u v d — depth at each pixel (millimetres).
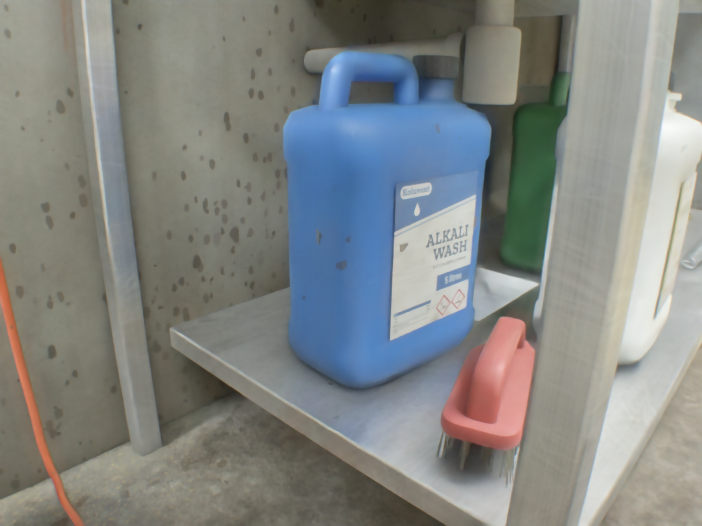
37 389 584
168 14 597
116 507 580
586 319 219
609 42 188
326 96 415
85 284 601
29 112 514
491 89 566
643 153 193
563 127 487
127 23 565
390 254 431
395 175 411
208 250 719
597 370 221
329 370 468
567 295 223
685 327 600
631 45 183
